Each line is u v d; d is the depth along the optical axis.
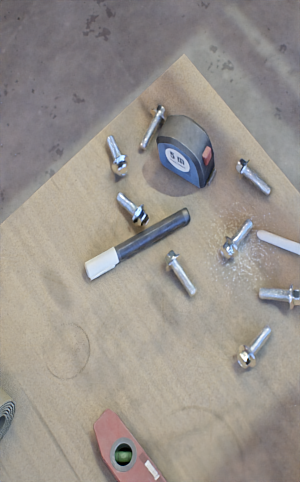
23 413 1.047
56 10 2.325
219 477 0.998
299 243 1.098
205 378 1.043
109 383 1.051
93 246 1.122
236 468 1.000
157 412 1.033
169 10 2.293
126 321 1.079
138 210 1.109
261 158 1.149
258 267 1.091
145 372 1.053
